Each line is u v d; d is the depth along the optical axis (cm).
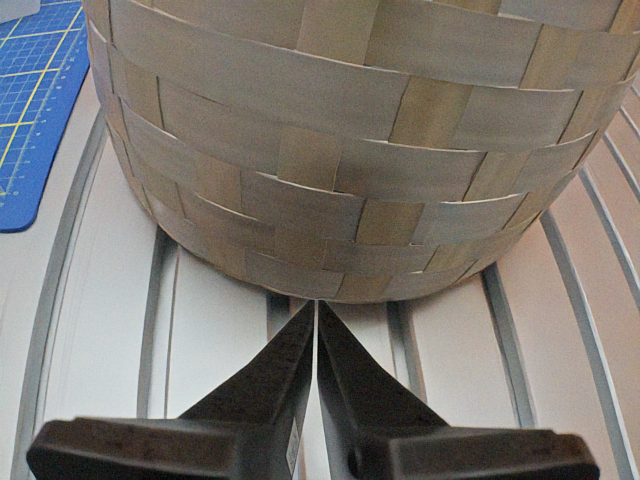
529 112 9.1
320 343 10.5
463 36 7.4
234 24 7.9
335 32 7.6
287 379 8.3
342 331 10.4
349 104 8.7
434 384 15.7
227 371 15.1
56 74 22.9
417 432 5.9
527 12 7.2
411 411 7.3
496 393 15.7
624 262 20.9
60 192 18.5
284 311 18.0
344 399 7.7
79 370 14.2
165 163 12.4
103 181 19.1
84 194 20.1
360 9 7.2
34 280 15.9
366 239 12.4
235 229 13.2
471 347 16.7
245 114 9.6
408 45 7.6
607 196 23.2
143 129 11.9
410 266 13.9
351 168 10.2
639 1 7.6
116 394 14.0
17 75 22.7
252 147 10.3
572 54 8.1
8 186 17.9
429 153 9.7
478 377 16.0
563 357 16.8
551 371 16.4
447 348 16.6
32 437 13.4
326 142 9.6
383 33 7.5
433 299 17.8
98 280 16.3
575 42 7.9
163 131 11.3
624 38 8.3
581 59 8.4
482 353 16.6
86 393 13.8
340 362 9.0
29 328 14.7
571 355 16.9
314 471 13.4
